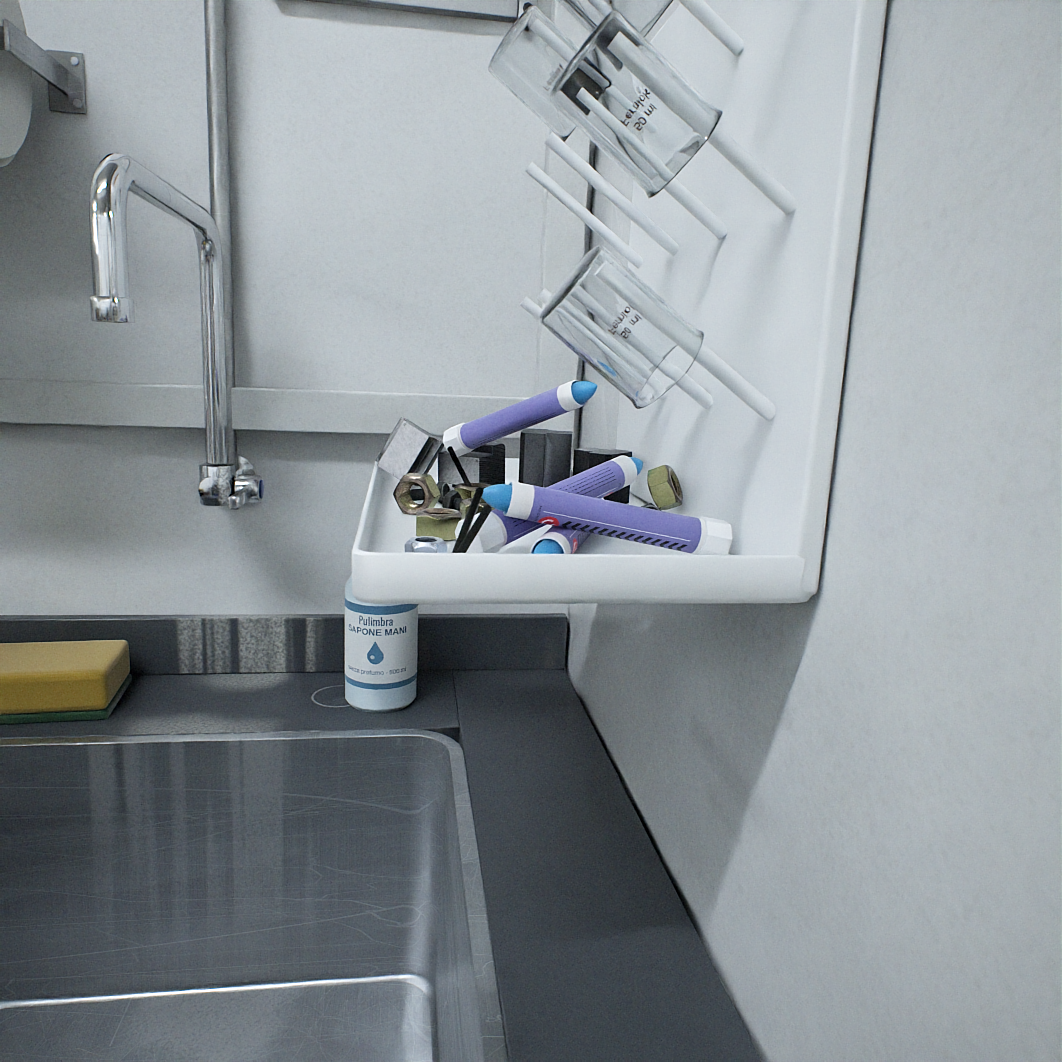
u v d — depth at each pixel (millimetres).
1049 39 237
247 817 719
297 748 715
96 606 823
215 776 708
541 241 812
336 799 728
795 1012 380
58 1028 693
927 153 292
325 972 757
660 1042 409
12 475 787
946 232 281
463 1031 495
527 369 839
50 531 802
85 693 719
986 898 258
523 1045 404
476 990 439
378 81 764
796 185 360
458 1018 530
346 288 797
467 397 814
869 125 321
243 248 776
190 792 707
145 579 825
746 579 352
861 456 331
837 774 346
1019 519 246
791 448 361
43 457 787
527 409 519
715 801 479
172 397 773
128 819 703
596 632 775
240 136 757
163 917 724
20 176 737
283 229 778
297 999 735
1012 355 250
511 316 826
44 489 793
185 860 718
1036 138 241
